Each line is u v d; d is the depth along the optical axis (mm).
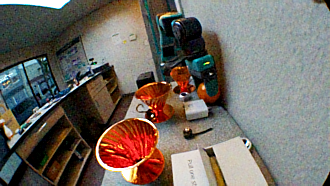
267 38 94
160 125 305
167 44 735
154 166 187
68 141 1018
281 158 75
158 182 156
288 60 68
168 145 235
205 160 102
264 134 129
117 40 2168
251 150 151
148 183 157
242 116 207
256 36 116
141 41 2206
